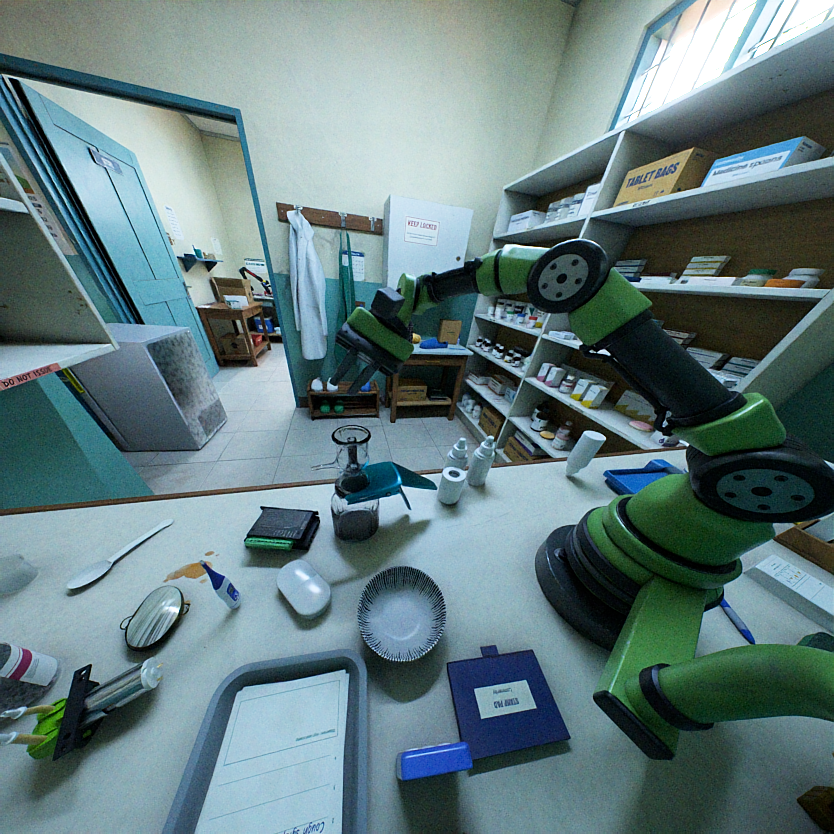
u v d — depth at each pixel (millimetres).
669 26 1065
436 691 271
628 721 173
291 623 311
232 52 1257
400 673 280
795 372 722
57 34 1133
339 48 1318
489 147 1677
